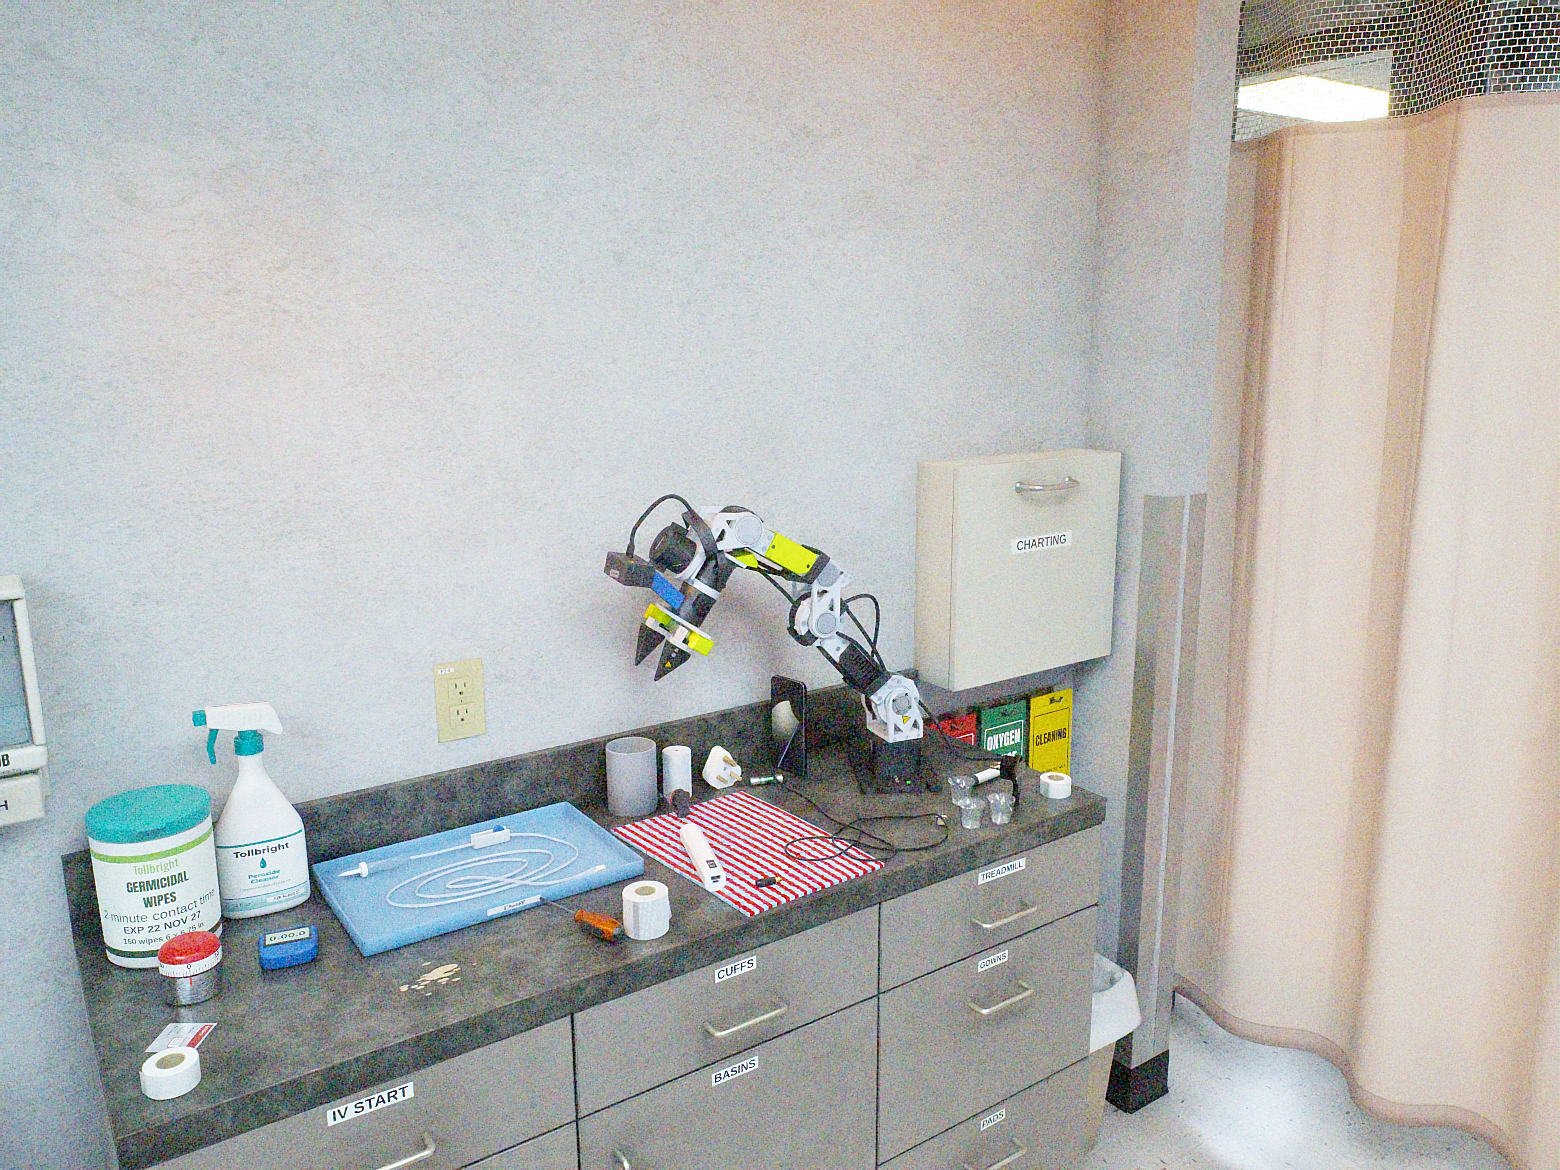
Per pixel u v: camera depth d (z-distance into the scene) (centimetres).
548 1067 131.4
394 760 162.4
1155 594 223.4
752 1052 148.5
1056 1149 189.7
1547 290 309.3
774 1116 152.6
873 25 187.5
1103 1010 220.6
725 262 179.2
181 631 144.2
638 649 174.5
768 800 181.0
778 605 196.0
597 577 175.7
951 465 202.9
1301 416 664.8
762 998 148.0
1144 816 232.3
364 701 158.6
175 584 142.9
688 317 177.2
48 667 136.6
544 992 129.0
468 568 163.9
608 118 164.6
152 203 134.8
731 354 182.6
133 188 133.5
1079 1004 186.7
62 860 139.2
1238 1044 268.7
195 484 142.3
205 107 136.2
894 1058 163.9
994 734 227.2
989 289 211.3
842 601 178.2
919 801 180.1
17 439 131.2
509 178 158.0
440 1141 125.2
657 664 184.4
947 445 211.8
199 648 145.7
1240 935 316.8
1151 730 228.2
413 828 163.7
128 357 136.0
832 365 194.1
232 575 146.4
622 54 164.2
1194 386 217.9
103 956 136.9
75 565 136.5
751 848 163.2
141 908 132.1
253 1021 123.7
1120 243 220.1
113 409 136.0
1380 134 587.1
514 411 163.9
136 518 139.3
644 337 173.5
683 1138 144.4
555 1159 134.1
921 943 163.1
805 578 174.4
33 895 139.7
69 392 133.3
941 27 195.3
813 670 202.7
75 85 128.8
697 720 188.2
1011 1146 182.7
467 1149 127.2
